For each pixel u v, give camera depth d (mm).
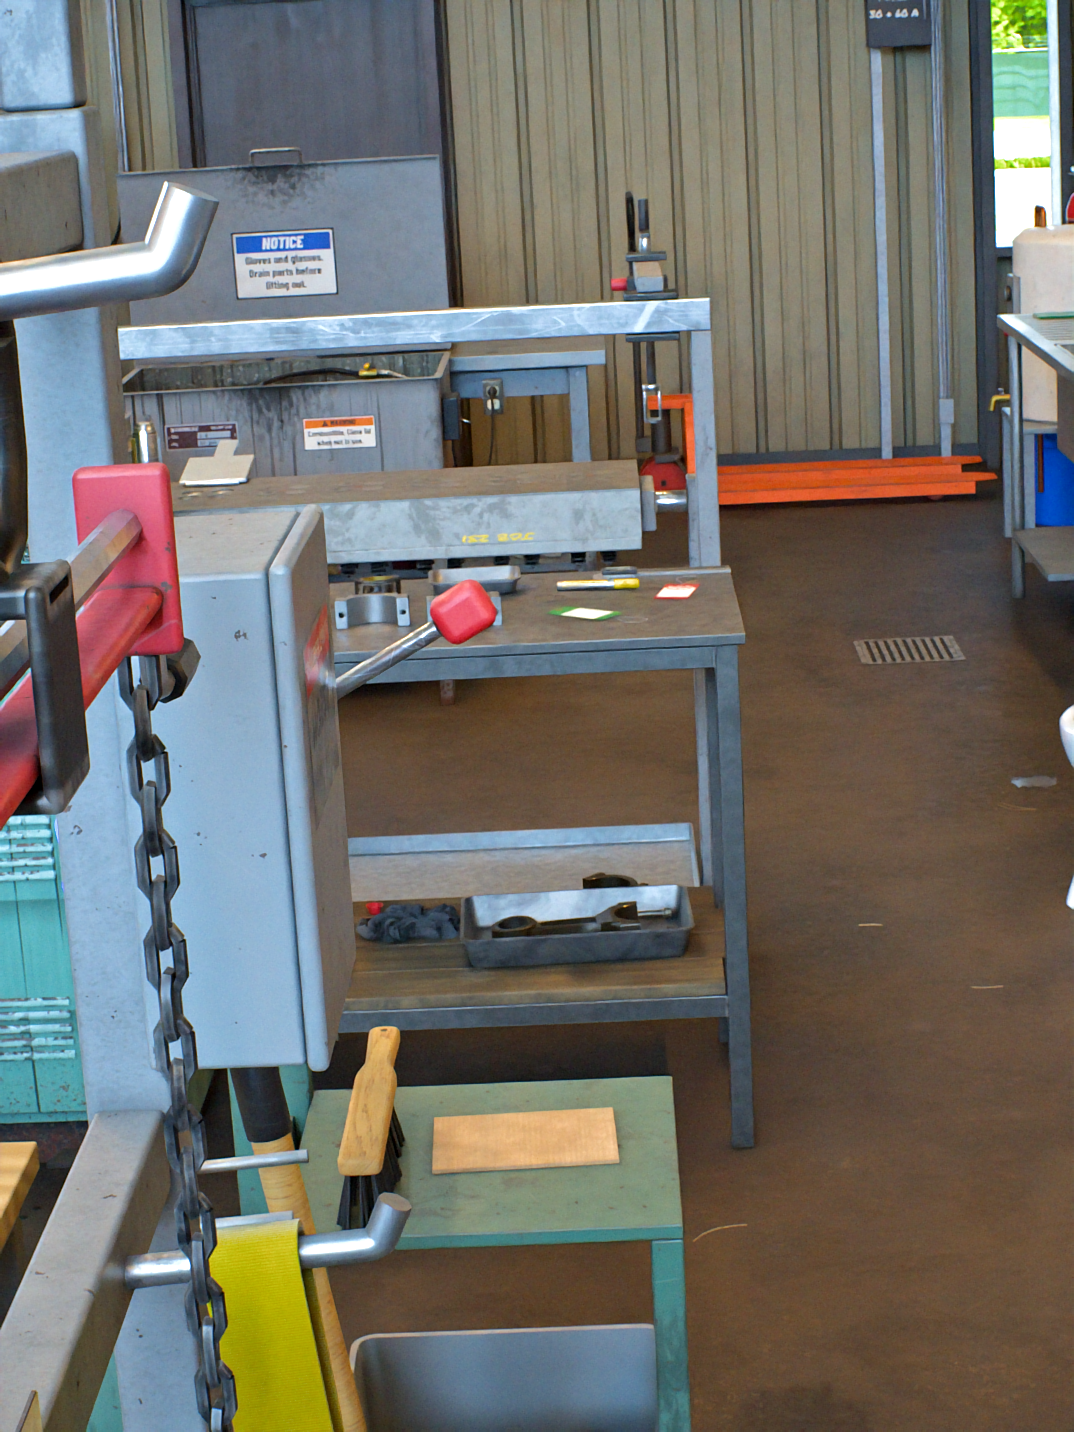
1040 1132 4480
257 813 1375
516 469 5351
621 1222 2402
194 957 1395
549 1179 2499
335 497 5145
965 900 5655
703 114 10609
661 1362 2426
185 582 1345
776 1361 3768
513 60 10568
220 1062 1409
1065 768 6570
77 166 1353
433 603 1529
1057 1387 3646
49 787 840
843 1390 3676
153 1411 1528
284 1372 1340
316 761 1412
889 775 6592
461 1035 5057
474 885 5445
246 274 7719
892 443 10923
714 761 4818
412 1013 4437
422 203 7642
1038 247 8767
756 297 10813
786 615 8360
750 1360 3775
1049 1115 4547
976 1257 4046
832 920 5578
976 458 10513
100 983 1463
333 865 1473
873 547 9321
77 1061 4467
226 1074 4924
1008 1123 4525
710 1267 4066
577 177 10676
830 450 10929
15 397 867
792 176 10660
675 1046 4948
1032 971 5223
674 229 10738
